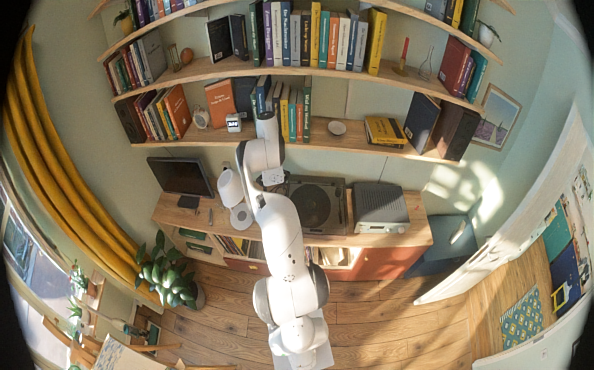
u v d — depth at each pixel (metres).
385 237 1.269
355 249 1.458
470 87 0.695
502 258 0.949
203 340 1.417
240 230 1.295
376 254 1.333
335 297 1.722
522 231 0.673
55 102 0.353
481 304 1.440
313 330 0.471
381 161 1.345
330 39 0.665
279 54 0.720
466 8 0.478
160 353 1.238
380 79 0.729
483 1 0.497
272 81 1.023
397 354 1.359
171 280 0.924
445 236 1.538
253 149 0.624
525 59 0.543
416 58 0.842
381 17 0.576
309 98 0.836
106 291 1.039
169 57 0.895
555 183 0.355
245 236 1.271
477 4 0.412
